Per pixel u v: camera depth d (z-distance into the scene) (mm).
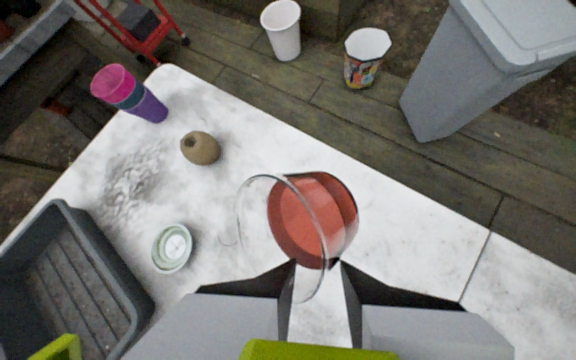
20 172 782
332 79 1309
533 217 890
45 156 1597
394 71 1244
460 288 282
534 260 276
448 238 302
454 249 297
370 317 57
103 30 1991
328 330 296
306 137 397
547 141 970
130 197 433
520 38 521
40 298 399
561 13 521
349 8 1289
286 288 85
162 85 520
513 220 900
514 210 911
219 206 388
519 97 1051
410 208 324
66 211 385
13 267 405
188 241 367
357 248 321
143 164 454
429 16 1312
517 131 1008
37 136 1696
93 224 419
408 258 304
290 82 1365
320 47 1414
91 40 761
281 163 391
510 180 949
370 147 1125
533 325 257
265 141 412
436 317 57
